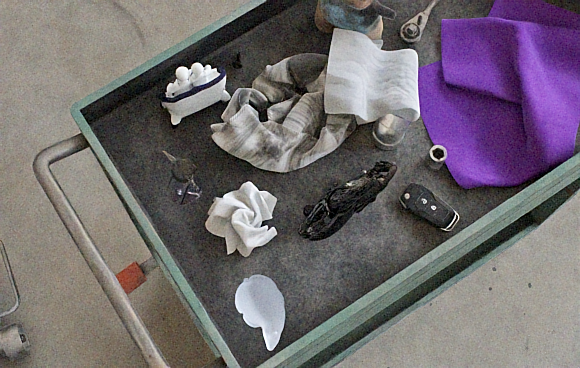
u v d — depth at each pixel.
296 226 1.191
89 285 1.975
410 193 1.191
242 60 1.261
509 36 1.255
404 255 1.181
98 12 2.173
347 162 1.218
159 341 1.940
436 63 1.262
